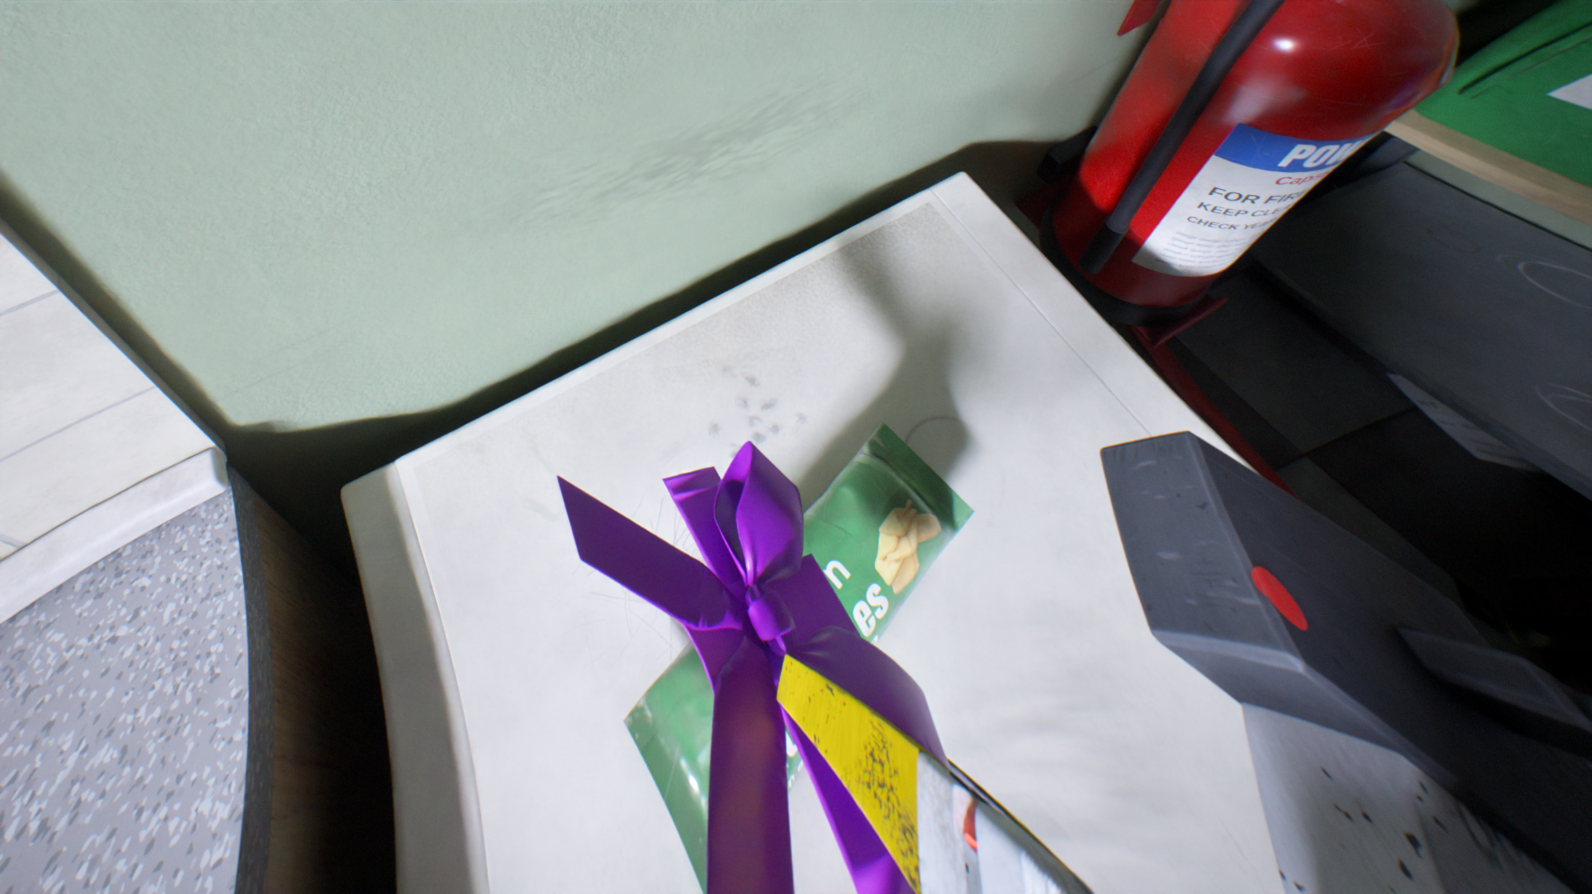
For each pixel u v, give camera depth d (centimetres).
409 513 52.2
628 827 42.8
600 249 56.2
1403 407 136.3
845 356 58.3
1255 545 24.2
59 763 41.7
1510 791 23.6
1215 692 46.6
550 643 47.2
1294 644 22.8
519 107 43.3
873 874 32.6
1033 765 44.3
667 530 51.1
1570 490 132.5
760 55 50.6
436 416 60.4
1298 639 22.9
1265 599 23.2
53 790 41.3
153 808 40.3
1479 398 128.9
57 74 30.2
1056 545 49.9
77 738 42.0
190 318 41.7
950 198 66.9
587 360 66.1
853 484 47.1
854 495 46.4
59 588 45.5
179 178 35.9
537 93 43.2
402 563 50.2
